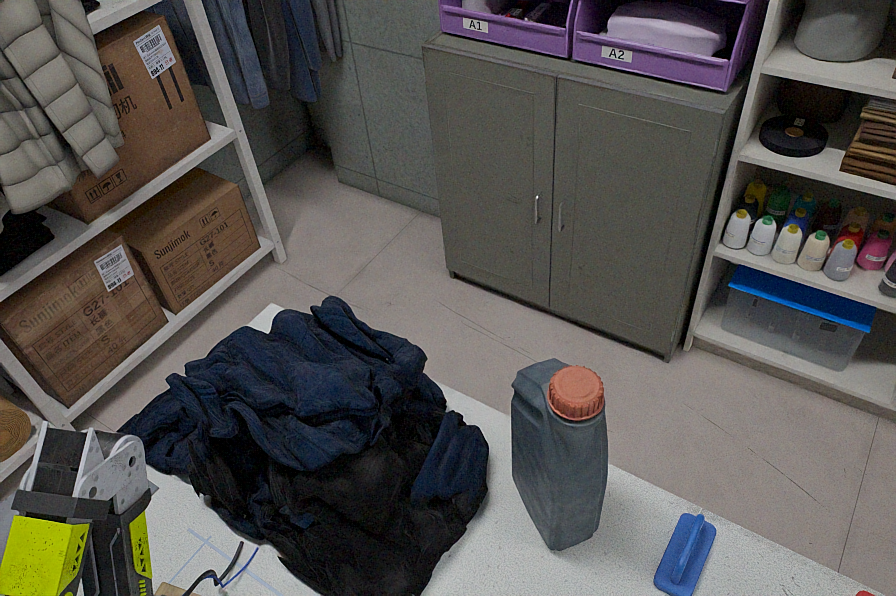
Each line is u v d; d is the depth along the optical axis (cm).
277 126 311.4
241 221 253.0
